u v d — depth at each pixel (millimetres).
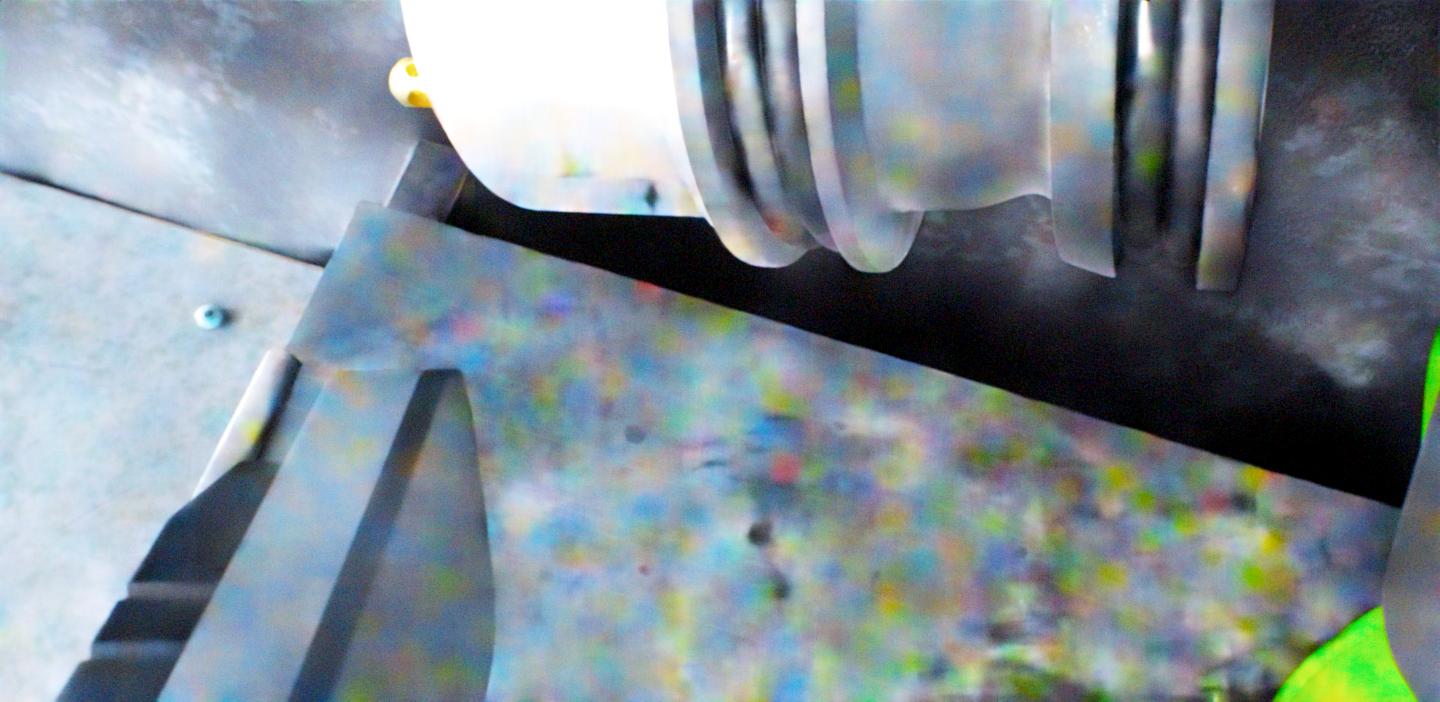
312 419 66
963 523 272
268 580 55
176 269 388
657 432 273
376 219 290
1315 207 271
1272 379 323
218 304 384
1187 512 280
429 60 182
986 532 271
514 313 283
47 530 343
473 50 179
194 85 338
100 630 58
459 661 72
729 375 282
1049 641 261
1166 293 307
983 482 277
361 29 303
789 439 276
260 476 69
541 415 271
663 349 283
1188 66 143
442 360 274
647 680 246
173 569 62
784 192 177
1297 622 270
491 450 265
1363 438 334
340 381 69
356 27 303
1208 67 143
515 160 191
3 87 363
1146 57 144
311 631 52
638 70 172
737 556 261
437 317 280
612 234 345
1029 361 344
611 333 284
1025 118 164
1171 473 285
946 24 157
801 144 166
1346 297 292
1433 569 75
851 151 166
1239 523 281
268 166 361
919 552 267
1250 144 143
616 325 285
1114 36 143
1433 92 239
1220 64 139
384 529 58
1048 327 330
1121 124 152
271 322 383
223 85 335
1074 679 257
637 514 263
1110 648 262
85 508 347
